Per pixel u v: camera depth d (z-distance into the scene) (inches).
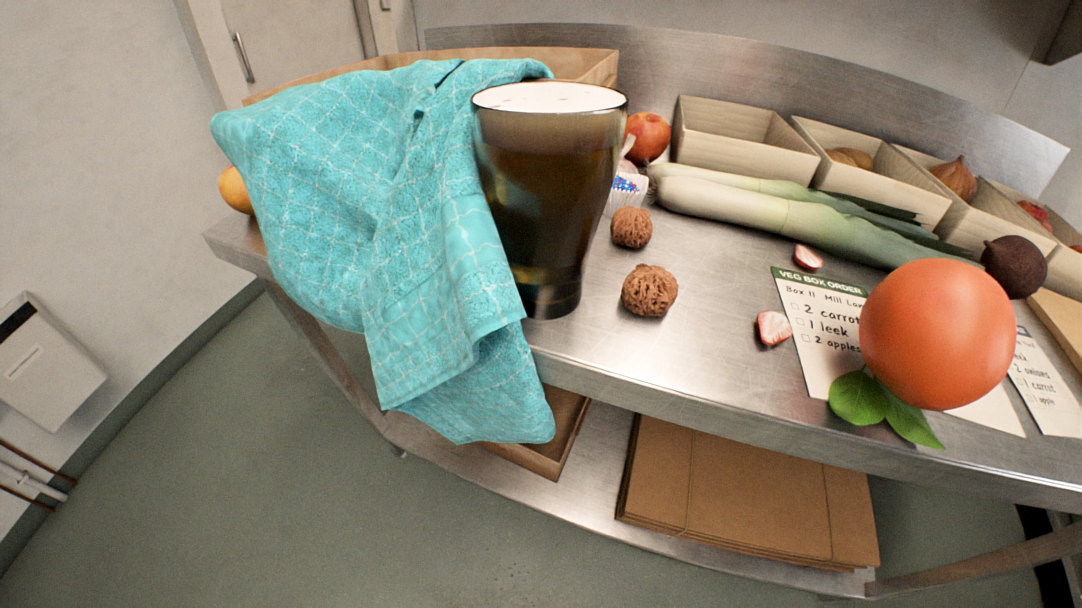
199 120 42.56
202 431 40.48
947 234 11.99
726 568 23.54
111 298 36.10
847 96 17.70
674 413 8.83
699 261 11.88
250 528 31.81
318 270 10.78
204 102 42.29
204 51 35.95
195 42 35.30
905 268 6.16
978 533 24.17
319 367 49.66
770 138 19.93
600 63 11.30
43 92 21.26
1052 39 8.20
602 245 12.70
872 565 18.64
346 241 10.81
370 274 10.20
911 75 14.84
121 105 31.03
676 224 13.75
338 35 64.83
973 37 11.32
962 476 5.83
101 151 30.46
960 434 6.10
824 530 21.30
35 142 22.22
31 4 15.96
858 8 14.19
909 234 10.58
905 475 6.75
